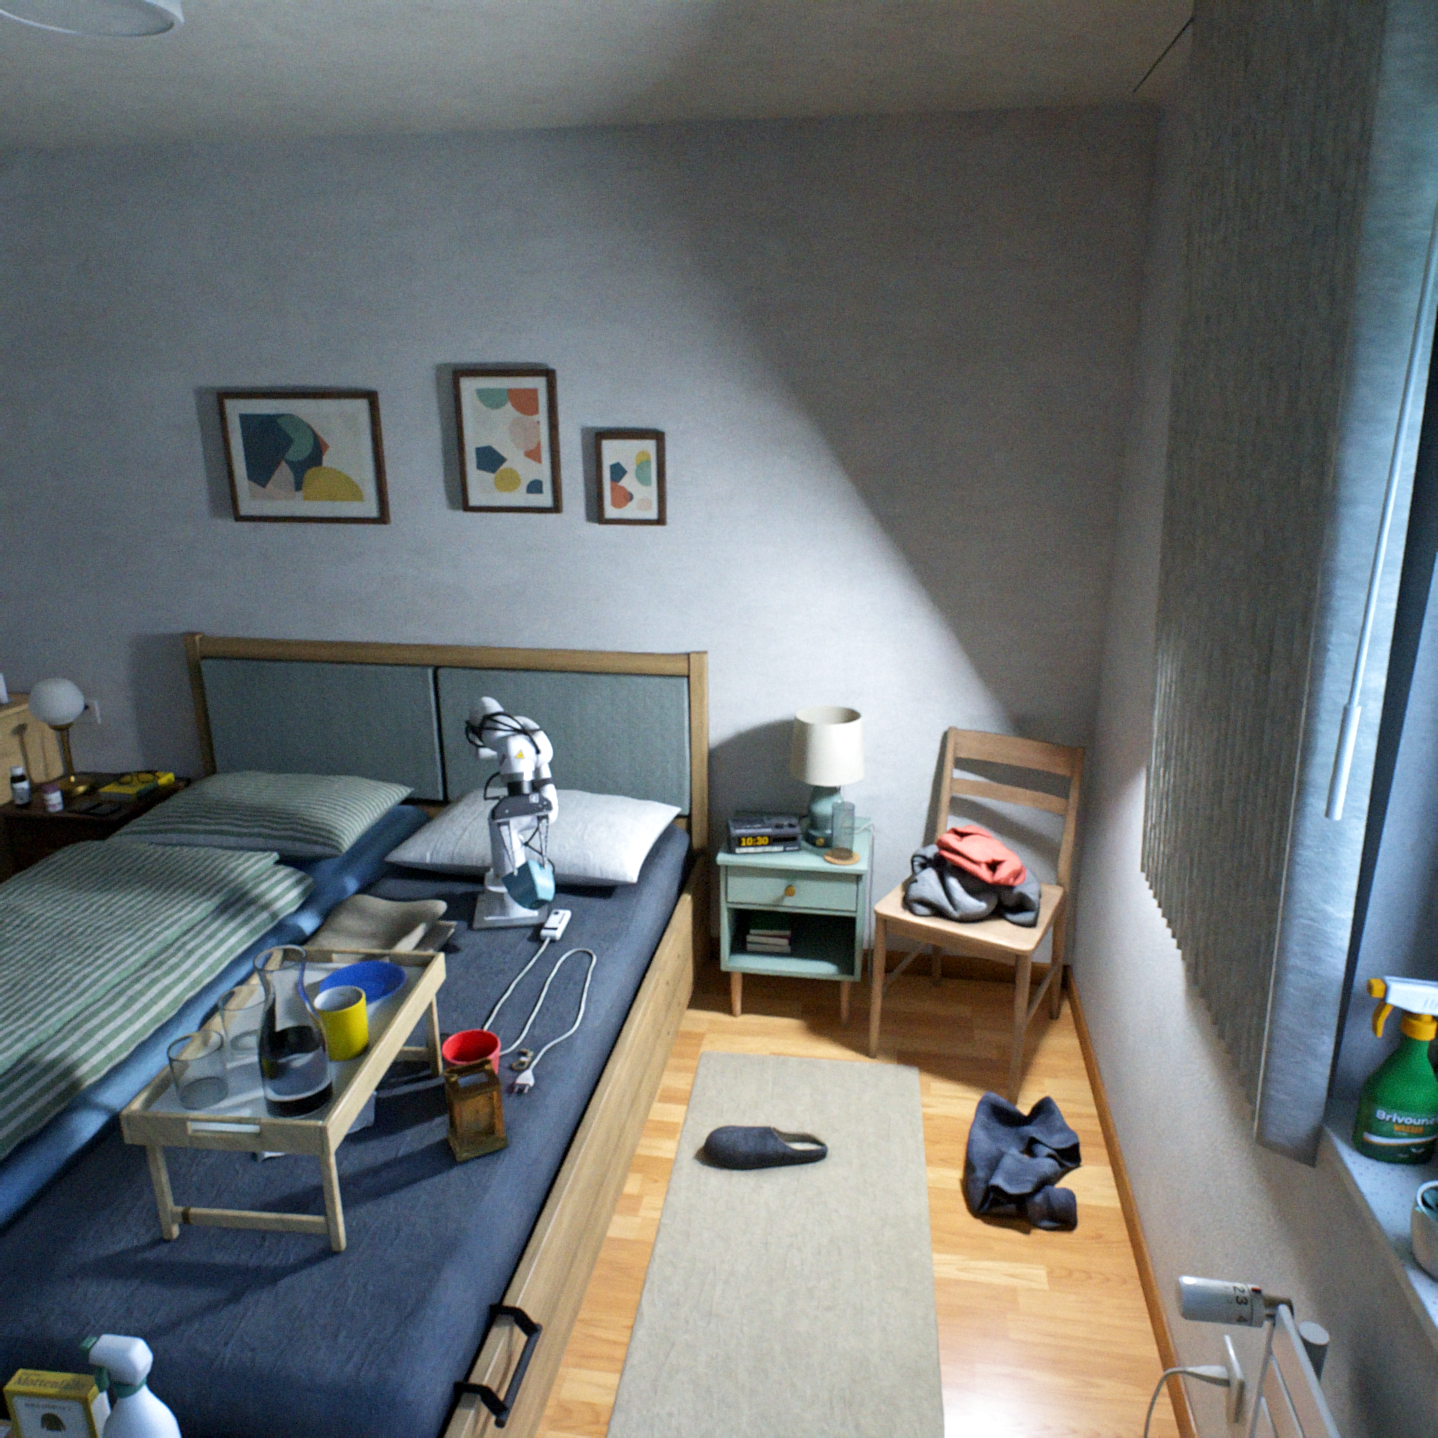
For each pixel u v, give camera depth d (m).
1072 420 2.865
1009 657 3.078
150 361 3.231
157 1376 1.477
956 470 2.950
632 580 3.190
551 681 3.243
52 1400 1.347
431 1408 1.491
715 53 2.209
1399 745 1.238
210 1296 1.588
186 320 3.176
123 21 1.857
